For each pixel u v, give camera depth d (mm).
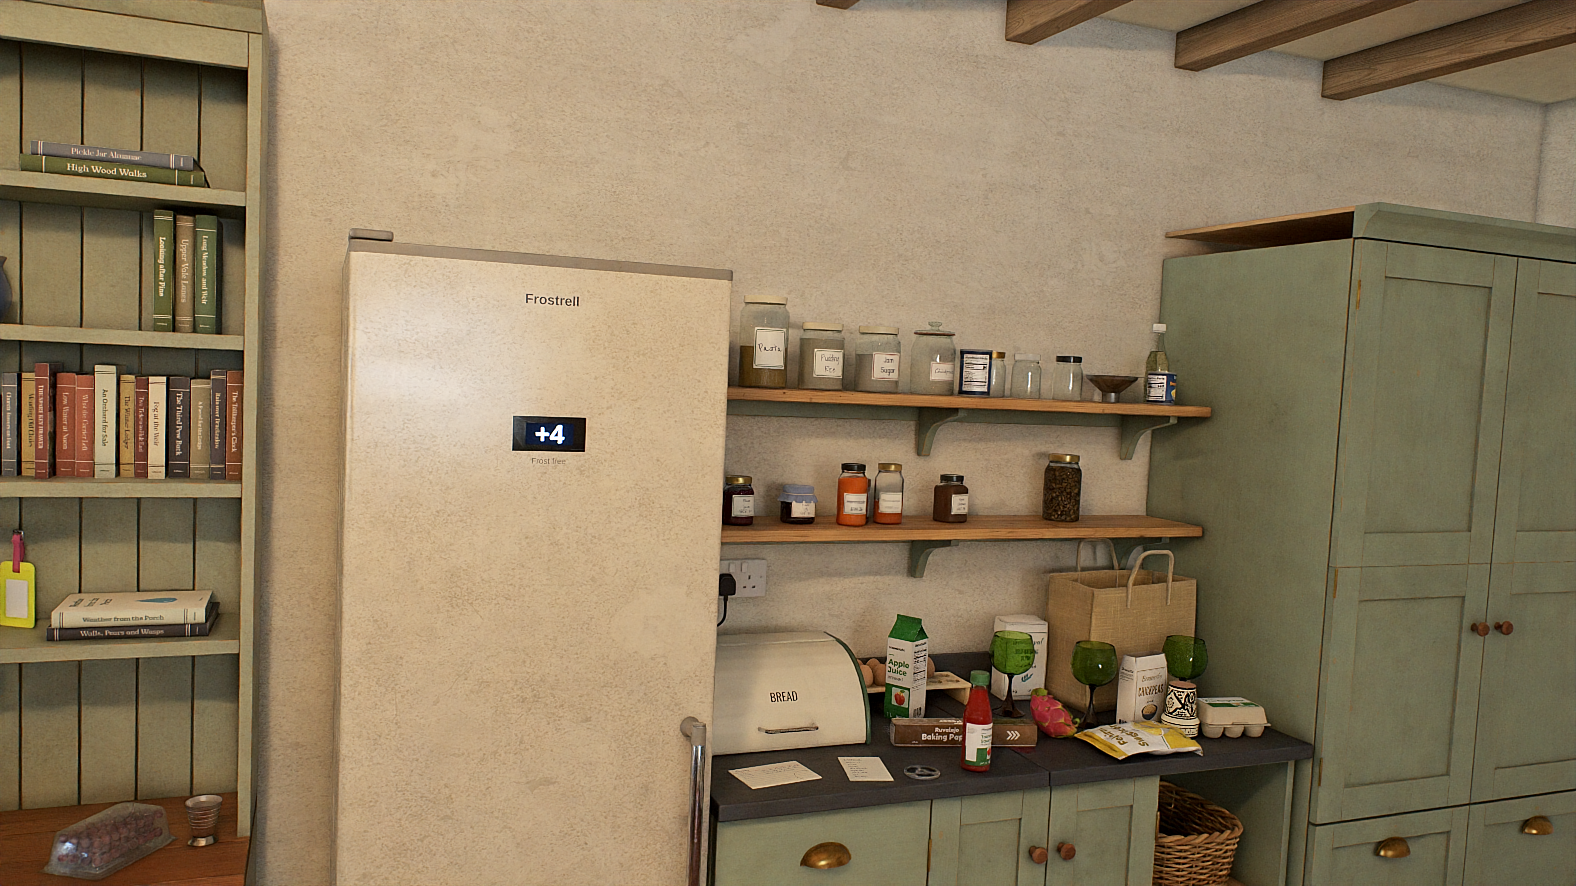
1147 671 2588
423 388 1746
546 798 1868
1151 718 2609
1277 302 2694
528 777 1855
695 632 1941
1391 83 3048
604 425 1855
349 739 1747
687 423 1907
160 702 2224
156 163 1966
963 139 2815
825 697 2402
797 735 2359
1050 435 2979
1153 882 2580
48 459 1966
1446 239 2562
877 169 2736
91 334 1932
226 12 1949
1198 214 3099
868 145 2722
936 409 2727
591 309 1832
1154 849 2563
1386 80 3026
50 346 2109
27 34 1860
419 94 2342
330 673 2367
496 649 1819
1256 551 2740
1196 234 2979
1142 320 3058
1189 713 2554
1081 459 3021
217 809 2040
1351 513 2531
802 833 2128
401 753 1777
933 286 2817
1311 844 2577
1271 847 2640
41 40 1868
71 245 2109
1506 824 2816
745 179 2615
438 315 1746
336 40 2277
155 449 2040
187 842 2038
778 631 2736
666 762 1941
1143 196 3028
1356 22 2875
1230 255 2836
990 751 2285
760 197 2632
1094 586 2924
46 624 2098
